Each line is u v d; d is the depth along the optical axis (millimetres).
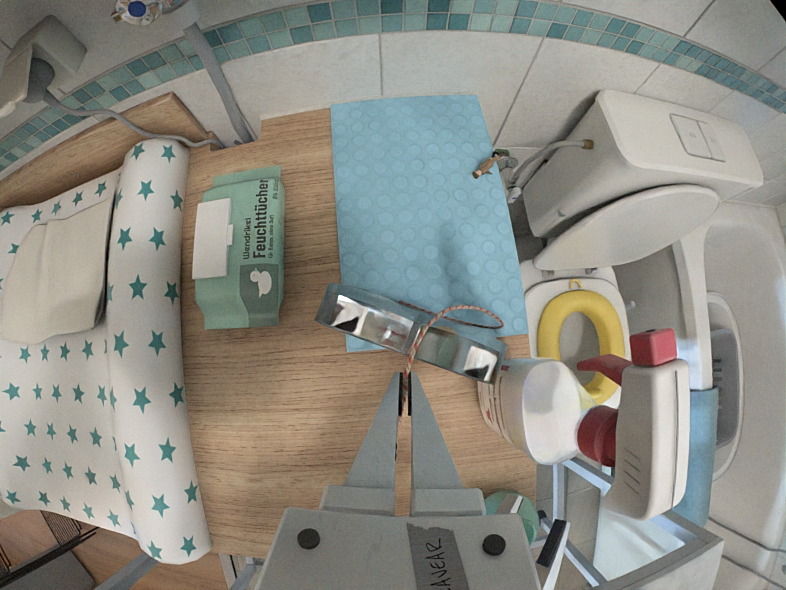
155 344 314
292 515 79
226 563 1161
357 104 388
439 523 75
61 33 162
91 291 345
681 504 592
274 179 342
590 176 408
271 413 350
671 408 93
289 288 366
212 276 319
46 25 142
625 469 112
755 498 632
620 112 323
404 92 381
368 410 344
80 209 376
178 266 370
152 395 301
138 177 319
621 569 813
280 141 391
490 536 67
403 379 188
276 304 336
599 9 211
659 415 94
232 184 338
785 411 580
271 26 253
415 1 237
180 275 378
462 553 65
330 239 370
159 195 335
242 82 327
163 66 268
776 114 251
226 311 340
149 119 327
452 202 363
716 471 741
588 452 140
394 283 356
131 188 316
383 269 358
